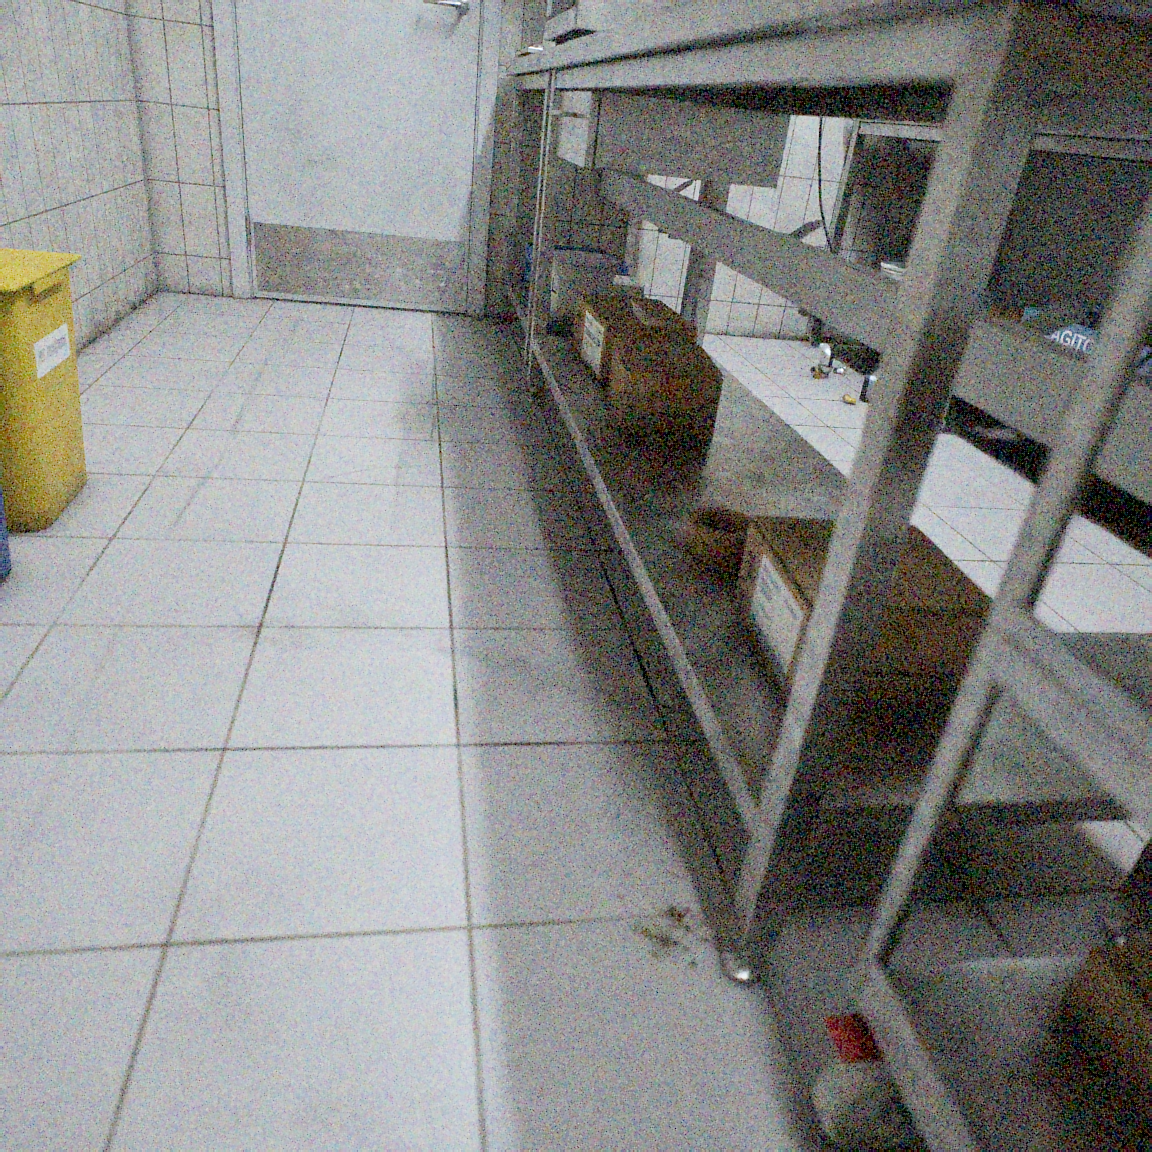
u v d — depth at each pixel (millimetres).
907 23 622
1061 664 492
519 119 3137
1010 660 534
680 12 1044
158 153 3105
